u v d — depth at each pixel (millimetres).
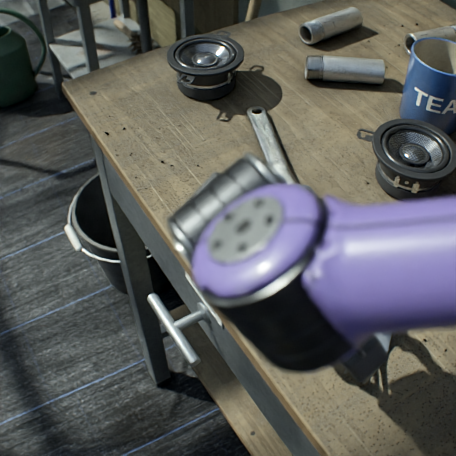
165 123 667
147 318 1122
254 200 185
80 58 1830
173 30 2046
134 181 605
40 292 1535
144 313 1104
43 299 1520
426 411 437
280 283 163
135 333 1455
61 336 1445
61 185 1799
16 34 1953
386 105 693
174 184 602
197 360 588
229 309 172
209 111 681
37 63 2270
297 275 163
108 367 1389
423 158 571
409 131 591
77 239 1355
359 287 159
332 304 162
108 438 1268
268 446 1028
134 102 694
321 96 702
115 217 878
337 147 641
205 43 700
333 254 163
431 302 151
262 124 652
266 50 770
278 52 767
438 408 438
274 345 180
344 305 162
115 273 1433
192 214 224
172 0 1849
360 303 160
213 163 623
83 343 1433
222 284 170
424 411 437
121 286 1497
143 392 1349
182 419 1305
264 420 1063
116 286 1521
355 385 455
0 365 1383
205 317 622
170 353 1418
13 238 1658
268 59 755
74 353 1413
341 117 676
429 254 150
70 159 1878
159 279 1475
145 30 1666
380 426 431
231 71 659
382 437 424
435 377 457
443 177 543
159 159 627
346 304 162
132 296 1060
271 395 544
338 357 184
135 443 1263
